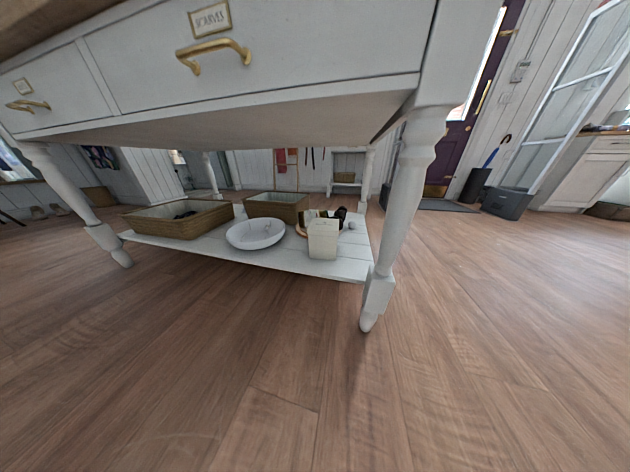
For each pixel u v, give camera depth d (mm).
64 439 258
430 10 138
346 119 298
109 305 522
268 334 440
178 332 441
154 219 567
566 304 513
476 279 637
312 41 170
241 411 297
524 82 1380
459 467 236
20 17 211
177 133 405
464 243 926
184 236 597
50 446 251
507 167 1352
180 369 359
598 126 1276
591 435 258
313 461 244
